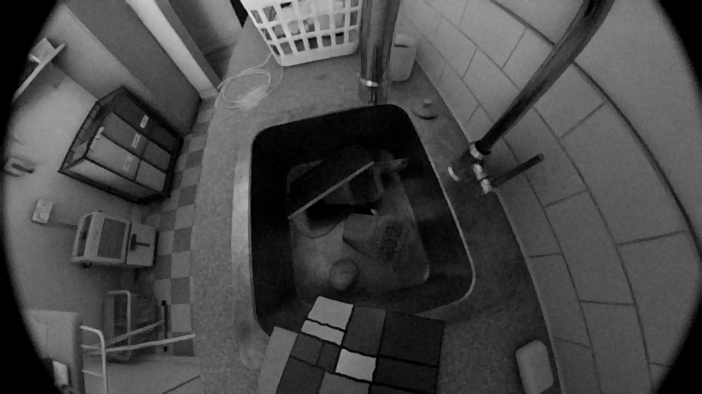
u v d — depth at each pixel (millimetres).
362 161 387
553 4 136
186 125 1518
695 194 63
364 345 230
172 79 1339
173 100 1357
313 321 257
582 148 160
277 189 465
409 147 433
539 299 246
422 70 465
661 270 87
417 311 264
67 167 652
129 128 1003
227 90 465
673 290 75
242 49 560
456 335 238
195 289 269
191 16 1762
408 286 419
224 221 316
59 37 467
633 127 106
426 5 357
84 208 811
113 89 931
